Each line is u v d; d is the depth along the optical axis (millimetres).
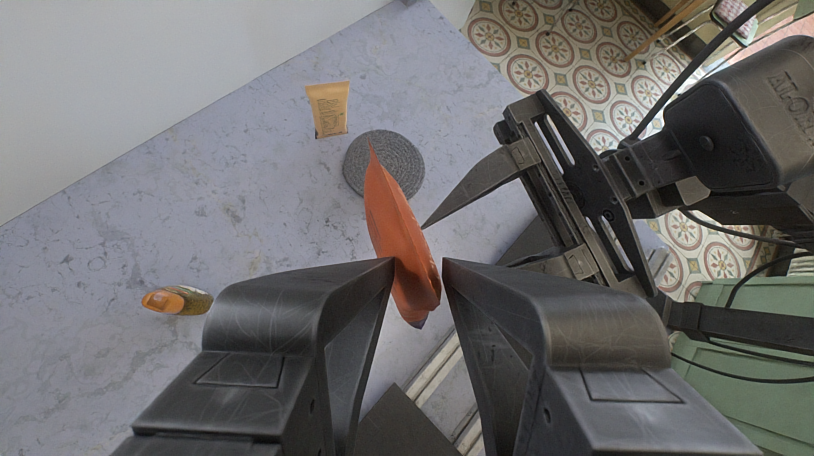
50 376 440
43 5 320
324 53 681
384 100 686
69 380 444
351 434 67
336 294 52
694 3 1793
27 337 445
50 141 430
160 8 403
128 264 497
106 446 435
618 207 161
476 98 747
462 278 88
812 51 85
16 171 427
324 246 576
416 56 738
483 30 2010
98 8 356
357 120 658
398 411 493
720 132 106
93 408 442
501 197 692
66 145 451
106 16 367
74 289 473
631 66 2265
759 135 91
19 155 414
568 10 2261
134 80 451
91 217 502
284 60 649
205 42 487
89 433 435
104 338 466
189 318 498
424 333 578
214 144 577
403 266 116
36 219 484
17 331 444
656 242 764
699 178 131
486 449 69
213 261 527
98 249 493
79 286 475
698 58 156
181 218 532
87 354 456
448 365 534
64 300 466
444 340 567
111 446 437
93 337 463
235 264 534
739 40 1872
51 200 495
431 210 645
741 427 1221
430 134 691
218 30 487
